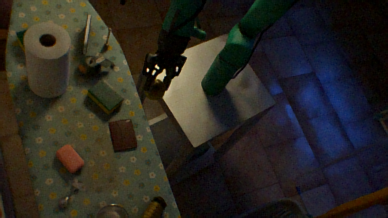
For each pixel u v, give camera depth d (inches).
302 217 84.35
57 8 57.85
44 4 57.48
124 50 99.72
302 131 105.70
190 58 65.07
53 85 49.21
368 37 129.70
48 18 56.71
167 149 81.11
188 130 59.39
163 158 80.02
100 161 50.27
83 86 53.90
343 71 119.72
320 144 105.67
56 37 45.46
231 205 90.85
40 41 45.56
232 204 91.02
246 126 73.30
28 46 43.95
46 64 44.86
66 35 45.95
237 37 52.80
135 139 52.58
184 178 84.34
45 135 49.58
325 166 95.13
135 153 52.11
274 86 109.32
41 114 50.55
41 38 45.37
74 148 49.98
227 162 95.17
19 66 52.39
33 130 49.41
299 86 112.01
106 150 51.11
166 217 49.80
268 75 110.33
